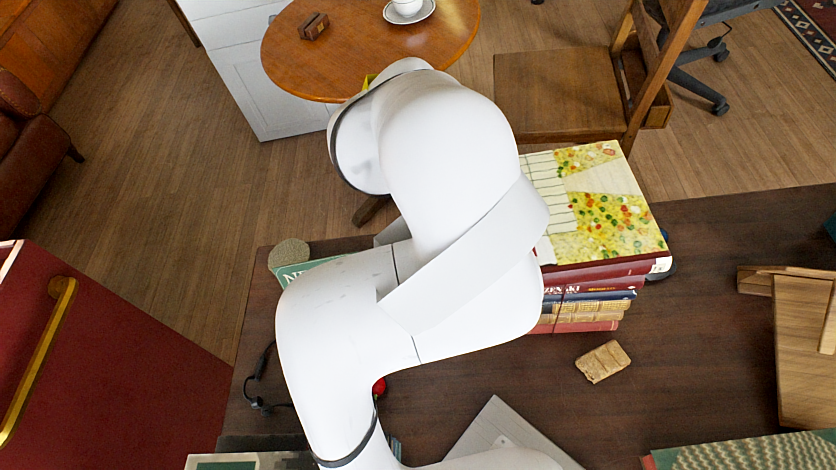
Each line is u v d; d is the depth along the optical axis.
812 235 0.707
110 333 0.894
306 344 0.255
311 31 1.260
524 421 0.612
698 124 1.830
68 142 2.221
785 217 0.731
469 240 0.231
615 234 0.530
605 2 2.388
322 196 1.942
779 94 1.849
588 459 0.587
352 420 0.281
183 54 2.789
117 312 0.918
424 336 0.254
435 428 0.638
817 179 1.605
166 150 2.290
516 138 1.386
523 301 0.253
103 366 0.869
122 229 2.026
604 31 2.256
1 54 2.381
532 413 0.629
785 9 2.123
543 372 0.657
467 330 0.255
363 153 0.340
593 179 0.579
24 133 2.014
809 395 0.561
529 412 0.630
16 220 1.959
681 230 0.748
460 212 0.227
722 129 1.796
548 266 0.521
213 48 1.779
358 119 0.342
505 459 0.351
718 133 1.788
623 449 0.587
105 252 1.964
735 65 1.980
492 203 0.228
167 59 2.787
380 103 0.329
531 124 1.349
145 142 2.355
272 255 0.843
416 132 0.224
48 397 0.751
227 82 1.910
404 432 0.642
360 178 0.351
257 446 0.570
